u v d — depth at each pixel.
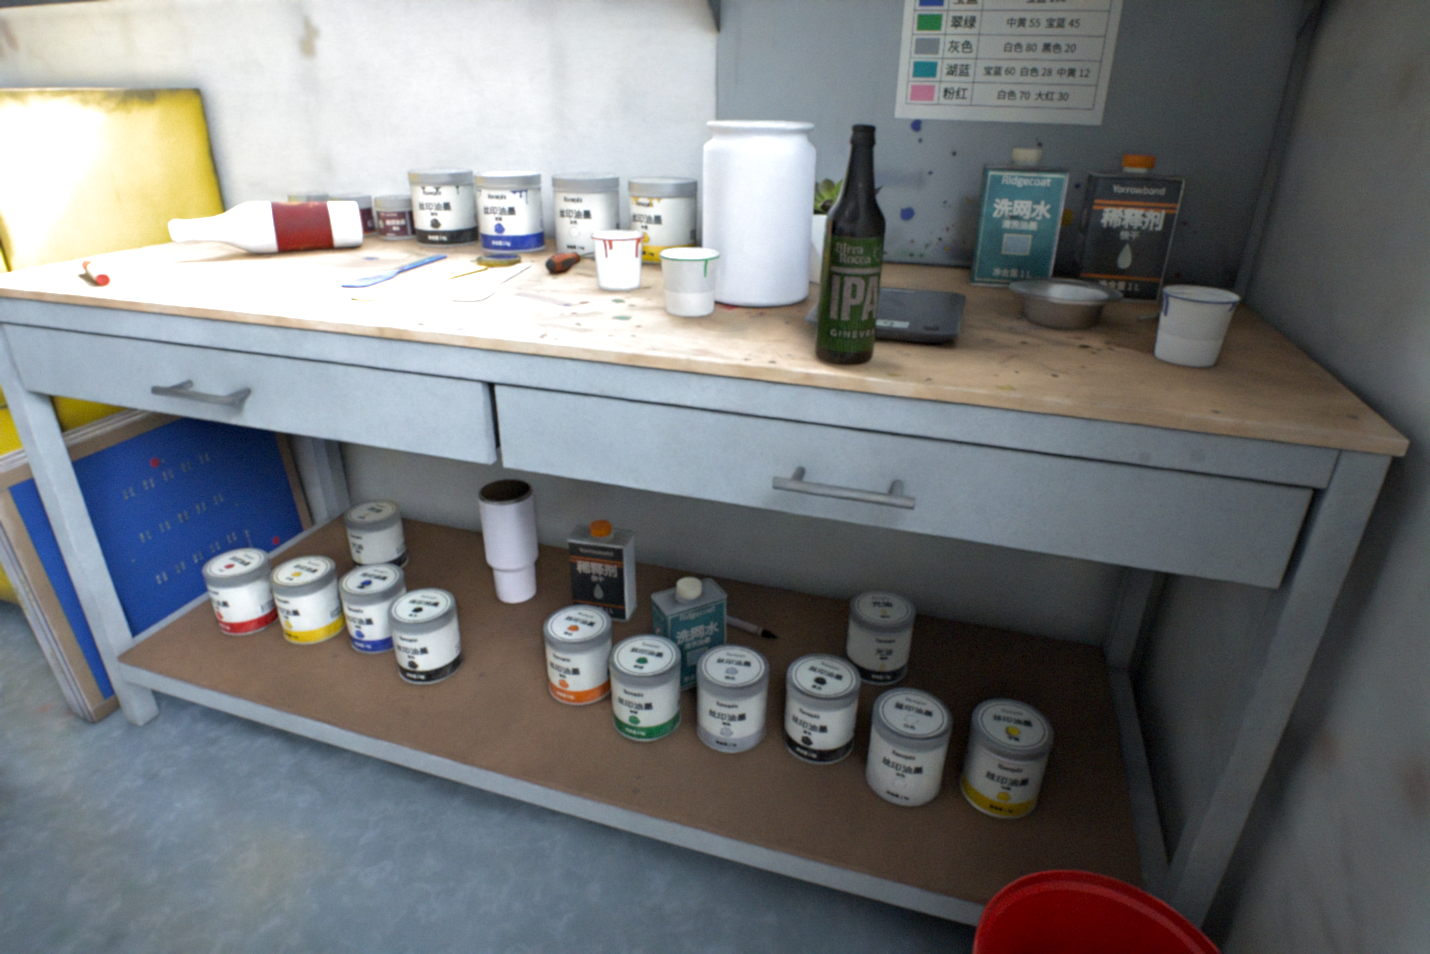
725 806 1.123
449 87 1.450
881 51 1.207
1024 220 1.115
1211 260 1.182
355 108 1.524
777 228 0.973
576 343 0.858
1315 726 0.793
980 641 1.477
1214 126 1.115
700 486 0.882
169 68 1.616
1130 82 1.125
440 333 0.896
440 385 0.935
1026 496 0.774
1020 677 1.385
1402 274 0.749
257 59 1.546
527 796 1.181
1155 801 1.266
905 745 1.082
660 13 1.291
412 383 0.947
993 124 1.200
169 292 1.062
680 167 1.382
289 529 1.864
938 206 1.270
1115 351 0.866
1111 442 0.726
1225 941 0.919
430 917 1.128
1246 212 1.144
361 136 1.544
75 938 1.076
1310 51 1.050
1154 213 1.038
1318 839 0.751
